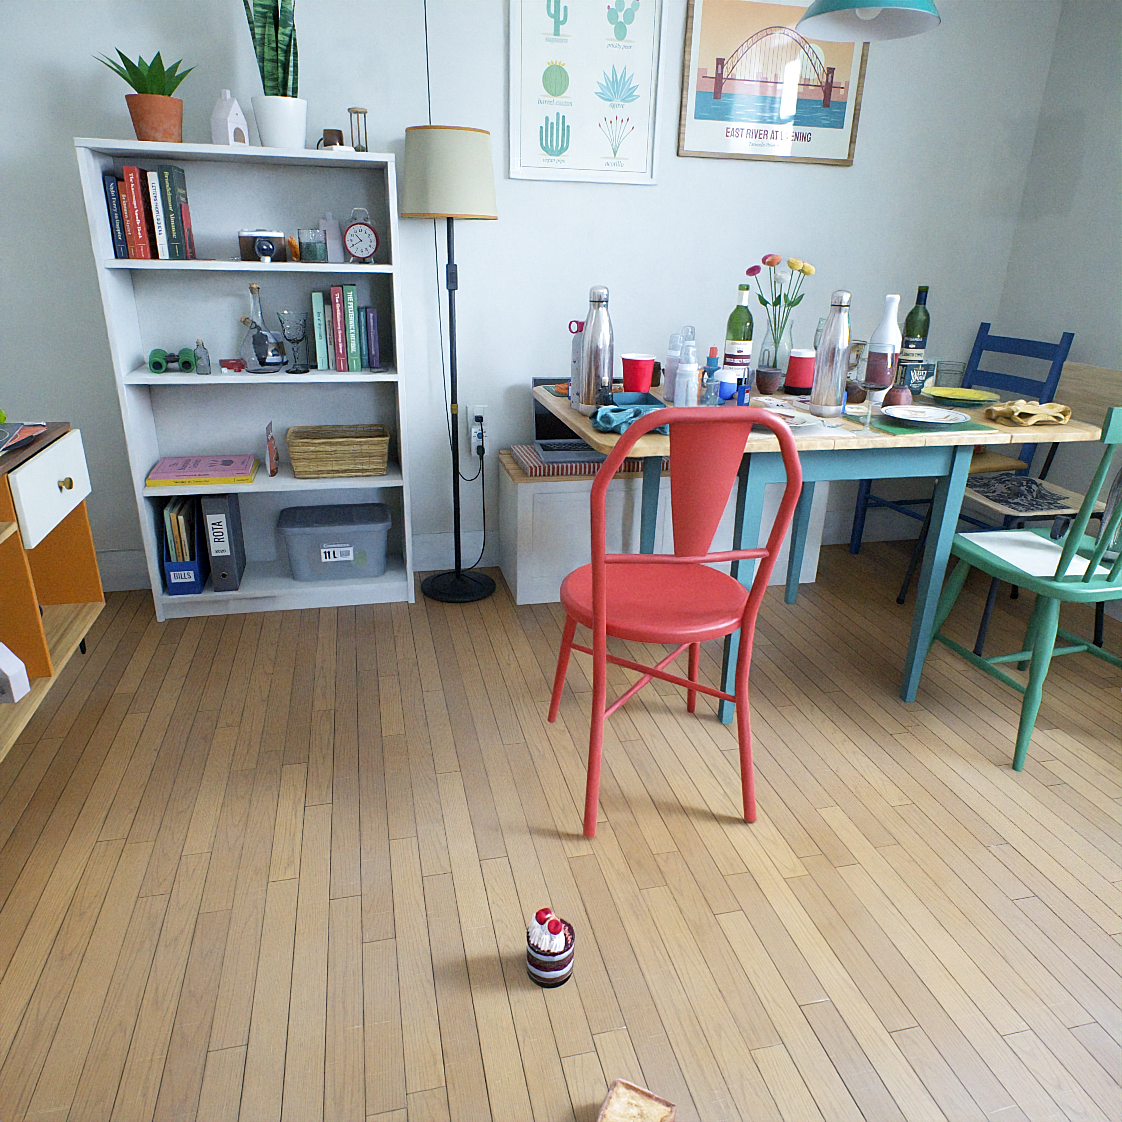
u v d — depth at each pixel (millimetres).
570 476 2613
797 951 1426
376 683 2248
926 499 3324
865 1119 1155
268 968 1365
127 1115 1132
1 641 1831
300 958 1386
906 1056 1245
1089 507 1736
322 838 1663
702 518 1470
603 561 1502
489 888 1546
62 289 2431
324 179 2476
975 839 1711
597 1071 1210
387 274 2615
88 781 1816
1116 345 2712
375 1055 1225
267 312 2572
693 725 2091
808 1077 1209
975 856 1663
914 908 1526
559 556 2728
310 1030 1260
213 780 1831
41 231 2367
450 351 2573
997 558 1984
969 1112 1166
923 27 1830
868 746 2022
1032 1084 1208
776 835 1707
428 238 2619
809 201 2868
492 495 2983
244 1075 1190
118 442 2620
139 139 2182
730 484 1442
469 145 2276
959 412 2016
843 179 2869
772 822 1747
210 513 2505
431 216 2308
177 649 2402
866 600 2868
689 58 2590
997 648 2544
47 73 2240
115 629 2512
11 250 2366
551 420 2805
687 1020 1293
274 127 2226
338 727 2041
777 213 2857
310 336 2627
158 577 2537
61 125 2289
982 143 2941
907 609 2805
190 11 2265
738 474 1925
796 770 1921
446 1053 1230
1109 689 2320
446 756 1938
